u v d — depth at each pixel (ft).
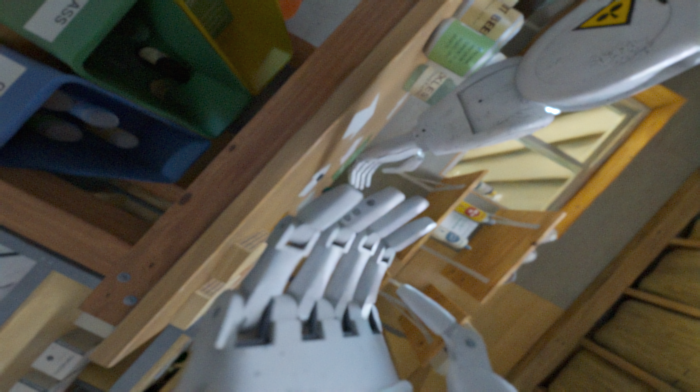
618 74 0.396
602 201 3.024
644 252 2.920
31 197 1.040
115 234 1.081
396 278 2.974
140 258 0.938
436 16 0.868
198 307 1.057
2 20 1.112
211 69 1.960
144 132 2.236
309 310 0.220
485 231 2.859
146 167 2.236
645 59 0.368
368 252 0.297
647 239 2.917
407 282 2.979
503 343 3.038
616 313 2.913
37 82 1.073
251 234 1.108
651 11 0.349
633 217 3.042
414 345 2.390
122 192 2.752
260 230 1.191
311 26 2.857
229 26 2.157
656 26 0.350
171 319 1.084
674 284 2.640
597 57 0.408
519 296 3.028
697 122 3.034
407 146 0.859
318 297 0.229
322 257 0.240
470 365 0.227
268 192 0.849
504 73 0.580
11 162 1.159
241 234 0.965
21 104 1.070
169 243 0.940
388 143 0.886
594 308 2.921
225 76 1.975
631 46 0.374
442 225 2.420
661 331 2.445
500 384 0.209
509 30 1.043
